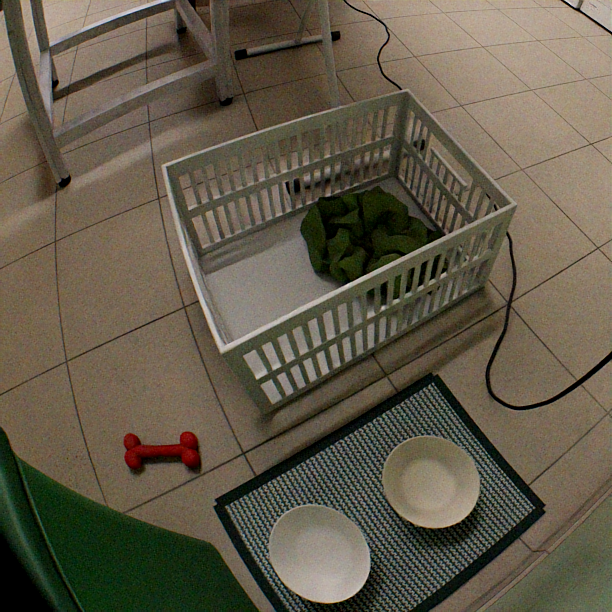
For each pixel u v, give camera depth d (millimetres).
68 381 359
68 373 367
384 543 491
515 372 802
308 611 360
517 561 547
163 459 401
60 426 301
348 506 509
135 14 834
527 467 676
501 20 1857
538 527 602
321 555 428
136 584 124
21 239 412
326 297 506
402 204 884
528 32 1861
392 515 528
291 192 783
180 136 810
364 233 822
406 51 1420
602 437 765
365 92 1194
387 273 582
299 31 1146
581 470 704
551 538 572
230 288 654
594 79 1761
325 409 606
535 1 2174
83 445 316
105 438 354
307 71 1159
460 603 465
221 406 516
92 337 438
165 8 928
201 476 422
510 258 992
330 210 788
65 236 498
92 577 76
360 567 423
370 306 769
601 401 821
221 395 528
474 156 1181
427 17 1647
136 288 548
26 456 208
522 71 1596
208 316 409
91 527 118
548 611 313
